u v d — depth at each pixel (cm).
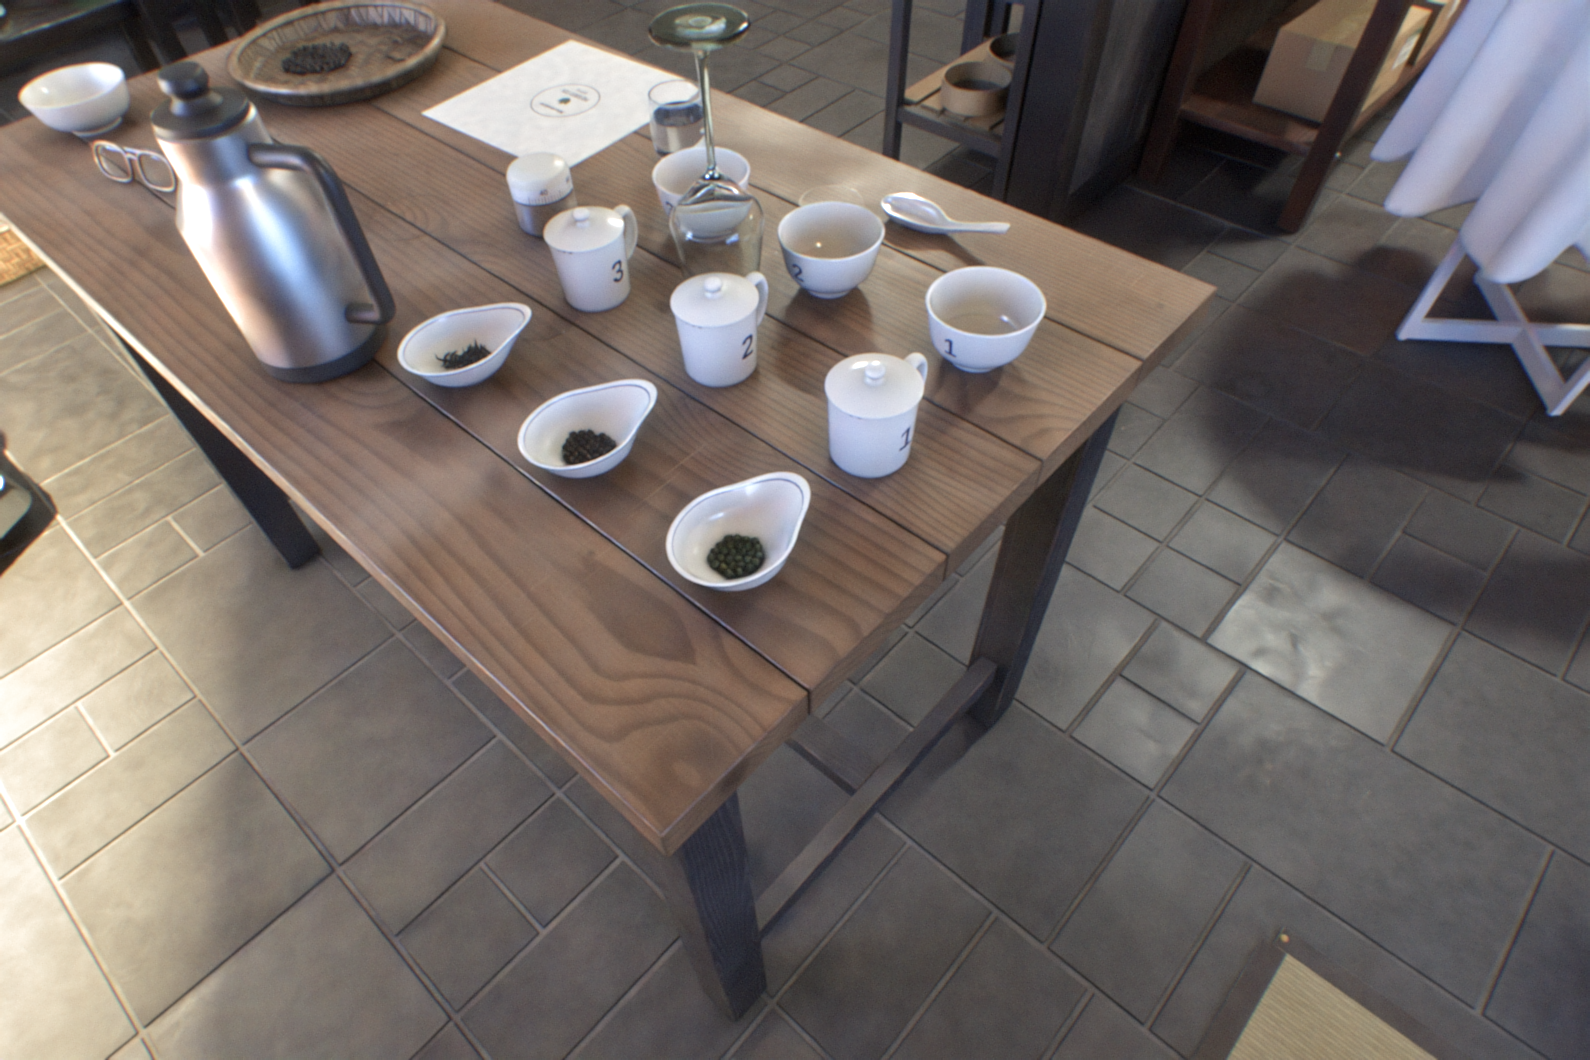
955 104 215.6
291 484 70.3
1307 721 137.6
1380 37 180.8
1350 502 163.5
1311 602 150.7
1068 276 82.0
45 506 178.4
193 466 183.5
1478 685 139.9
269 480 151.9
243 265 68.1
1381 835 126.4
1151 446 174.4
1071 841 127.9
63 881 131.6
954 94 214.2
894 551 63.5
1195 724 138.5
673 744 55.1
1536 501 161.7
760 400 73.7
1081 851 127.0
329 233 71.2
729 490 63.3
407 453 71.9
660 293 83.3
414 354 75.7
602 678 58.2
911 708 142.1
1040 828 129.3
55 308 219.8
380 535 66.6
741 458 69.8
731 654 58.9
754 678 57.7
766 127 101.5
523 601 62.3
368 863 130.7
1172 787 132.2
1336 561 155.6
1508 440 171.0
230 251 67.1
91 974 123.0
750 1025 115.6
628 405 70.9
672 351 78.1
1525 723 135.7
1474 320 185.3
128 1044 117.7
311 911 126.9
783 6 309.8
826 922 122.7
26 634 159.1
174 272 89.2
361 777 139.2
